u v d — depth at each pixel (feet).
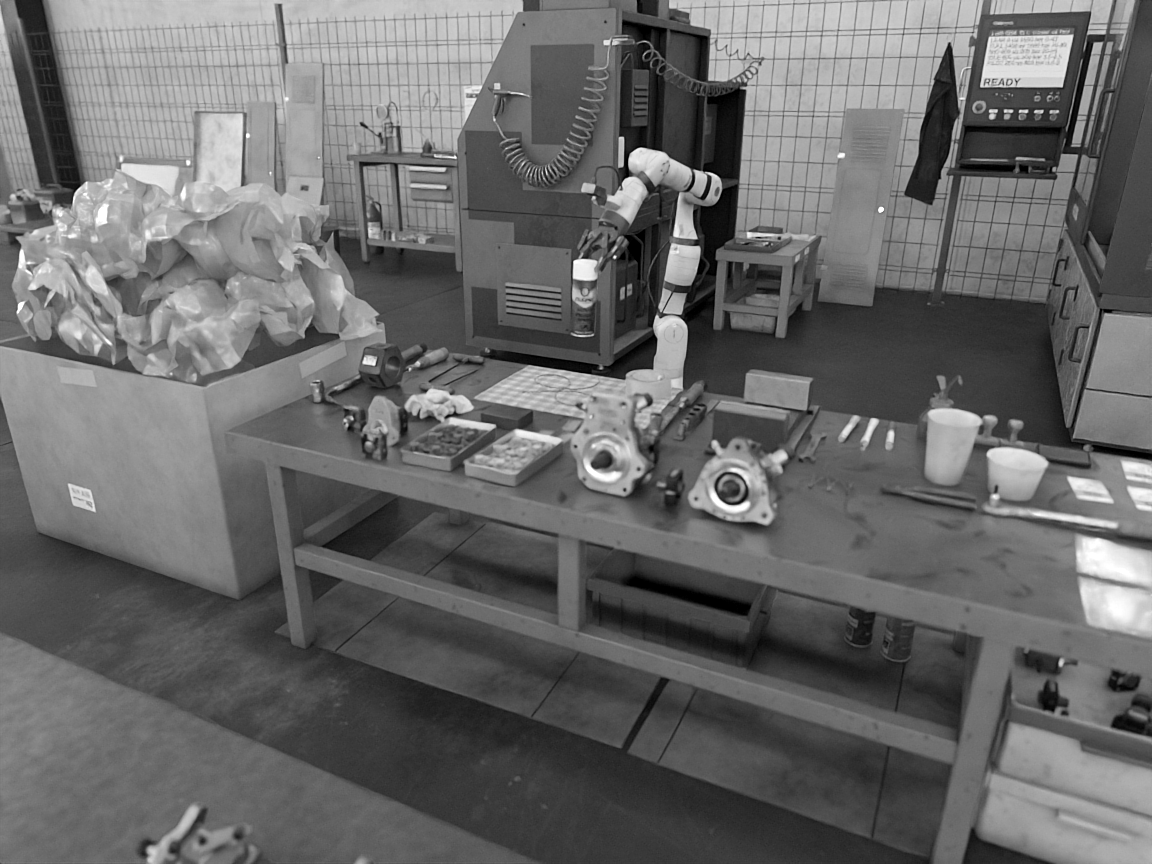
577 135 11.570
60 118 27.672
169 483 7.191
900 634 6.448
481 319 13.674
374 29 23.086
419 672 6.400
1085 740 4.487
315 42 24.056
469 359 7.754
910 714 5.989
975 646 5.259
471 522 8.639
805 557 4.537
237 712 6.009
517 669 6.438
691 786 5.385
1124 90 11.816
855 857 4.889
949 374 13.353
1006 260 18.237
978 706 4.326
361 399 6.844
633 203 6.876
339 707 6.063
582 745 5.720
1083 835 4.704
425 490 5.497
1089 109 14.443
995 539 4.730
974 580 4.329
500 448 5.647
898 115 16.786
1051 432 11.071
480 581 7.596
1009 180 17.703
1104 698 5.382
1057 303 14.104
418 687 6.270
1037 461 5.252
